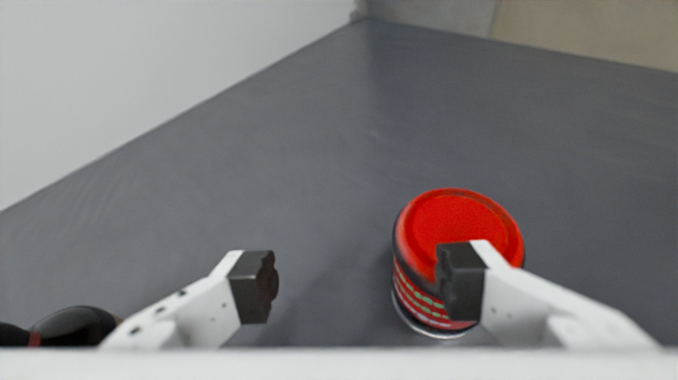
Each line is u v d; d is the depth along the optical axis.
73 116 0.404
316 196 0.321
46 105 0.380
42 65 0.359
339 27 0.643
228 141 0.422
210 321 0.076
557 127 0.327
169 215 0.341
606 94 0.350
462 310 0.076
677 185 0.256
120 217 0.353
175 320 0.068
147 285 0.281
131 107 0.447
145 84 0.444
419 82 0.438
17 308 0.290
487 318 0.074
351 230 0.283
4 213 0.399
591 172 0.280
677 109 0.314
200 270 0.282
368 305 0.233
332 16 0.615
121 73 0.417
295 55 0.584
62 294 0.292
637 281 0.211
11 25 0.327
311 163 0.358
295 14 0.555
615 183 0.268
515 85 0.392
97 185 0.405
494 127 0.345
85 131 0.422
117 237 0.331
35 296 0.296
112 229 0.341
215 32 0.475
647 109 0.322
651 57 0.770
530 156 0.306
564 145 0.308
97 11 0.368
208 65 0.493
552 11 0.866
